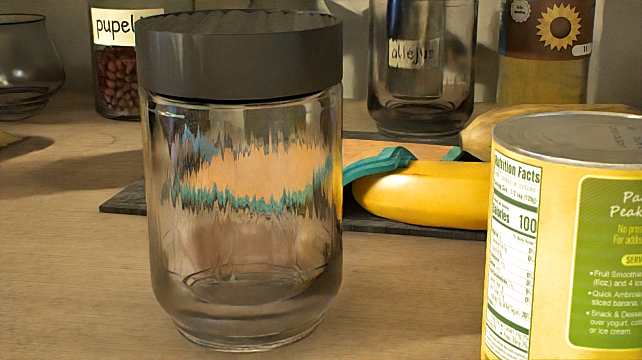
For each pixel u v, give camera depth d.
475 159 0.636
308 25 0.347
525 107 0.581
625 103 0.827
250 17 0.381
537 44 0.710
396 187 0.491
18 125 0.763
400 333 0.388
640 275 0.289
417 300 0.421
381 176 0.498
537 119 0.340
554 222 0.291
